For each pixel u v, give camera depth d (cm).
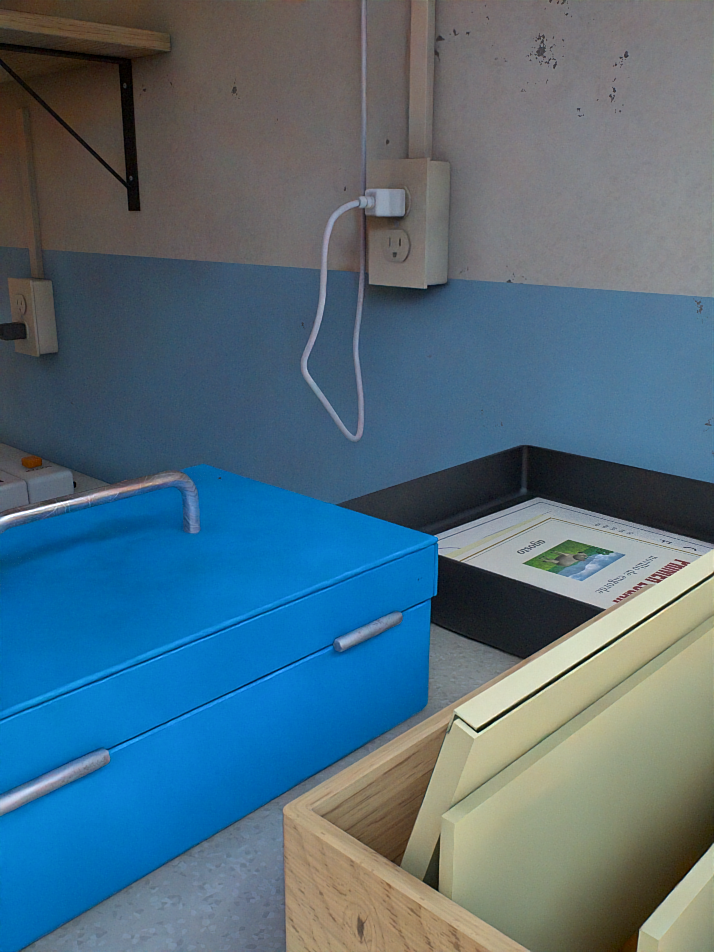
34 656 31.4
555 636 47.9
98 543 41.8
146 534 42.9
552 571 59.8
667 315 72.8
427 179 81.9
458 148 83.3
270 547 41.3
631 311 74.9
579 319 78.3
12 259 146.1
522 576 58.9
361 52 85.7
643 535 67.1
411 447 94.7
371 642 40.6
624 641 25.1
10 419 158.4
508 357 84.1
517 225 80.6
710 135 67.7
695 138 68.5
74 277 134.0
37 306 137.9
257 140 101.4
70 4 120.8
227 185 106.4
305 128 96.1
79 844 31.1
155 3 108.8
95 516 45.4
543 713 23.0
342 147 93.1
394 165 84.0
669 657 28.2
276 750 37.4
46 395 147.7
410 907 21.4
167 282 118.3
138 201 118.8
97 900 32.2
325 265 79.5
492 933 20.2
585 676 24.0
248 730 36.0
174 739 33.3
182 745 33.6
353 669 40.0
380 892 22.1
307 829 23.7
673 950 18.2
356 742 41.2
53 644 32.2
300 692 37.8
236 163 104.5
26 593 36.4
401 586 41.3
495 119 80.1
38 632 33.1
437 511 69.6
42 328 139.2
